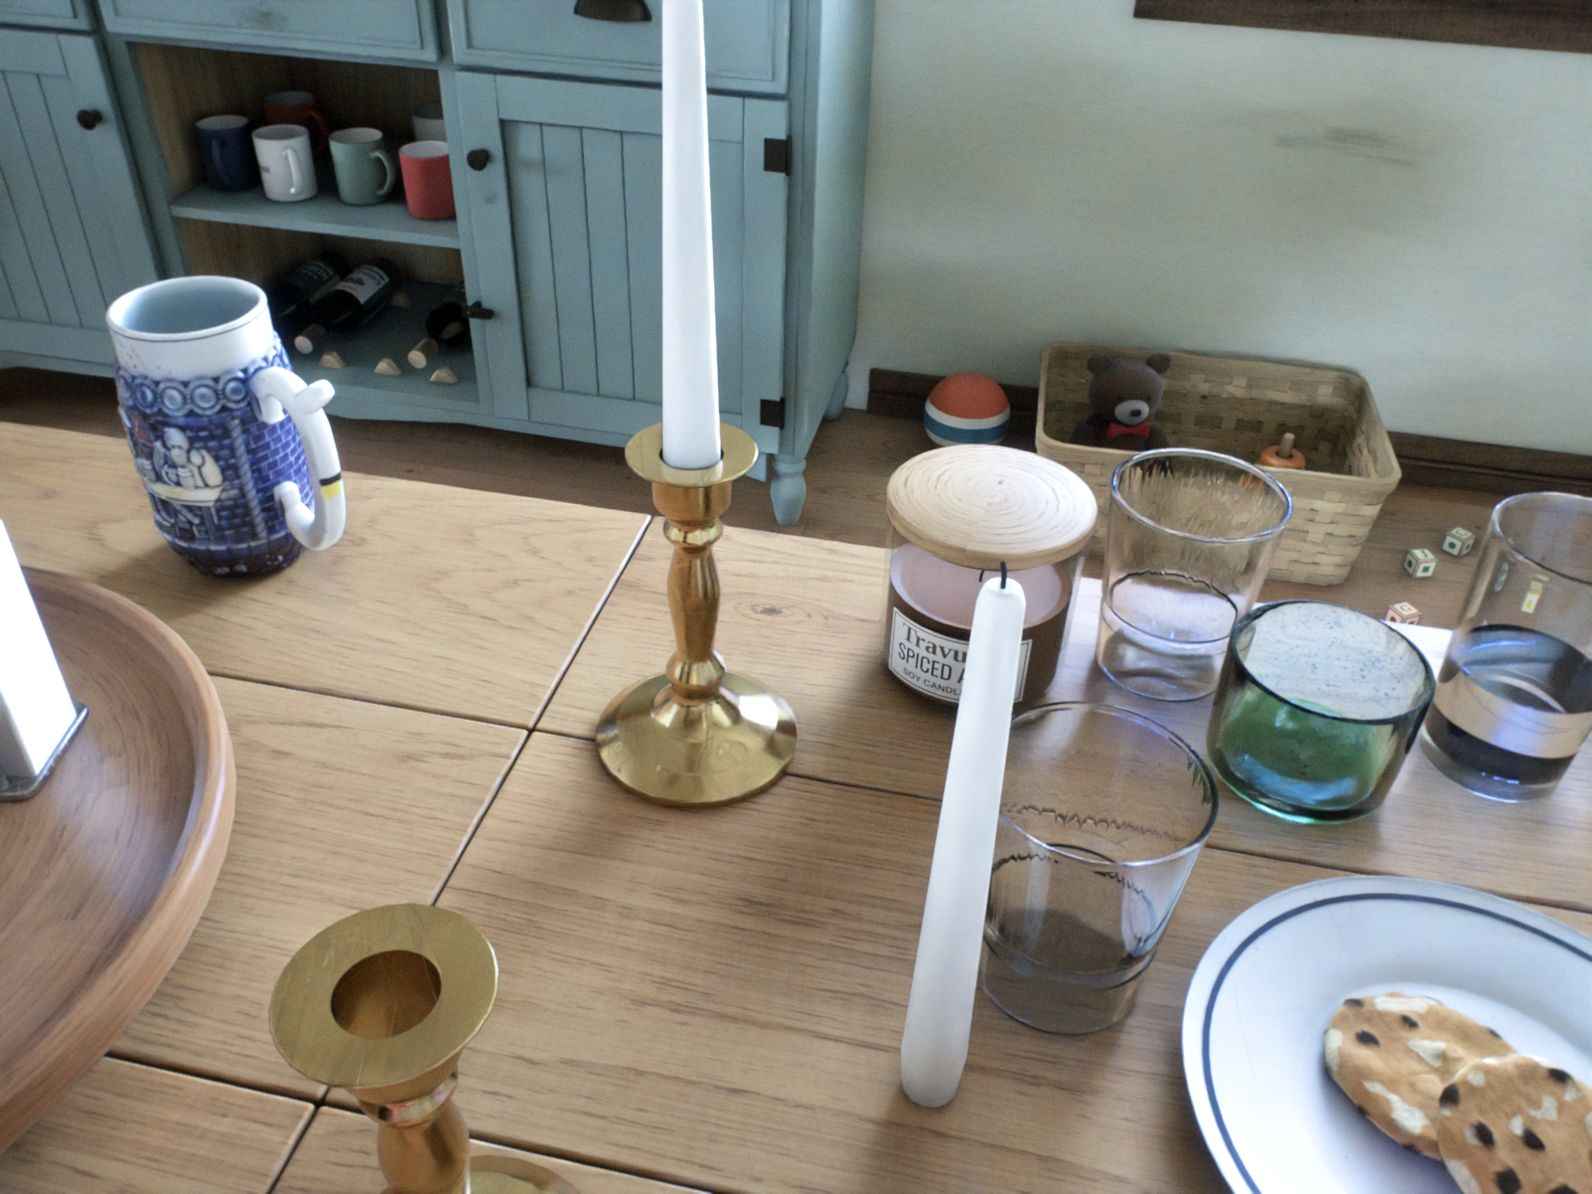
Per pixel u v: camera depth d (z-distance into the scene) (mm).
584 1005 484
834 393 2383
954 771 369
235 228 2216
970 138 2141
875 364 2408
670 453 507
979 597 338
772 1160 437
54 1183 424
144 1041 466
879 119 2154
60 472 770
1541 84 1924
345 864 535
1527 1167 421
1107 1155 442
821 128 1765
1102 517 2035
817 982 495
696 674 568
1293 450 2174
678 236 456
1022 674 601
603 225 1872
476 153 1812
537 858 541
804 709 620
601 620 671
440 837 549
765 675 640
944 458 621
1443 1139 425
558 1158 439
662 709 585
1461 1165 419
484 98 1793
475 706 615
